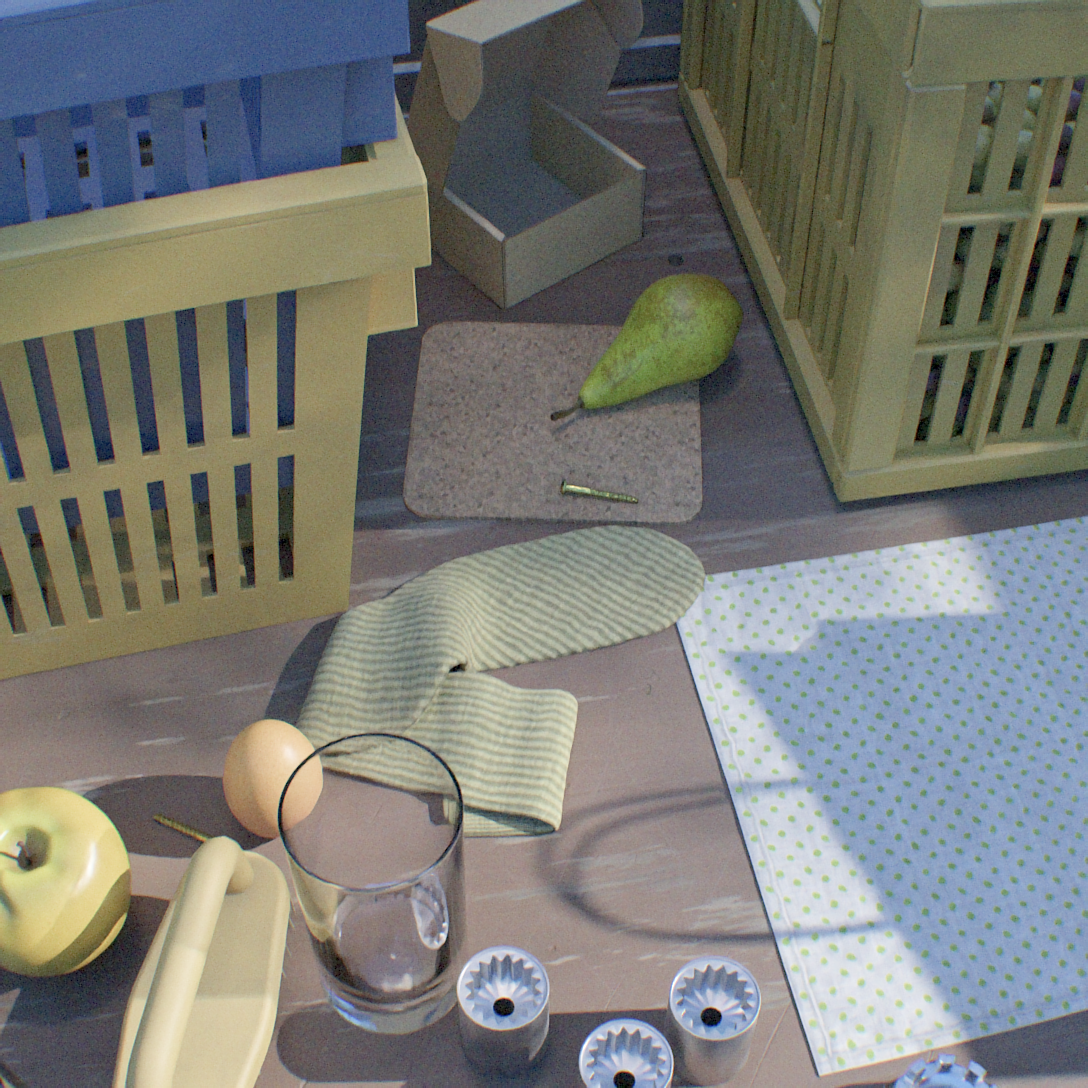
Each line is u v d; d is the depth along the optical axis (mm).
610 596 838
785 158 908
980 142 734
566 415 905
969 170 731
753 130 964
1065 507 885
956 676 812
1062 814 762
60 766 774
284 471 749
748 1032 653
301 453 730
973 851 750
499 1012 700
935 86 684
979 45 670
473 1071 683
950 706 801
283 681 808
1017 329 811
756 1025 697
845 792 770
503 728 780
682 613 833
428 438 908
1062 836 755
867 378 805
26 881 651
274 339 669
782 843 753
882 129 725
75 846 662
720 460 903
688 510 877
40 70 526
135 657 816
